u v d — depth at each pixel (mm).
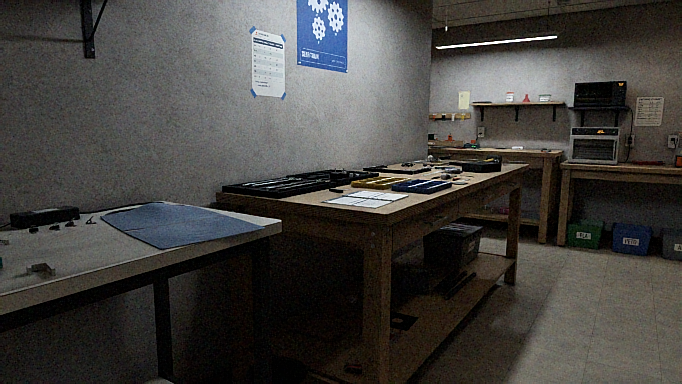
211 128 1775
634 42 4270
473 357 2230
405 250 3459
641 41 4239
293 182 1922
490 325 2589
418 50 3339
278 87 2082
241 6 1850
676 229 4108
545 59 4710
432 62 5390
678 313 2775
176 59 1614
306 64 2240
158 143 1583
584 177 4141
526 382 2016
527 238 4603
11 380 1260
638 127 4333
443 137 5427
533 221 4413
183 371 1764
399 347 1922
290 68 2142
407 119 3283
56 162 1308
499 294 3067
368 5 2687
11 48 1191
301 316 2225
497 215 4673
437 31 5311
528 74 4818
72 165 1346
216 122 1793
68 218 1238
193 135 1706
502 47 4931
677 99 4142
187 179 1700
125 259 896
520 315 2729
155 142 1573
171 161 1634
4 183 1204
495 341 2397
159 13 1542
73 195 1356
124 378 1552
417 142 3471
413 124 3379
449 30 5231
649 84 4245
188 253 1002
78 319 1402
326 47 2368
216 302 1877
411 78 3279
